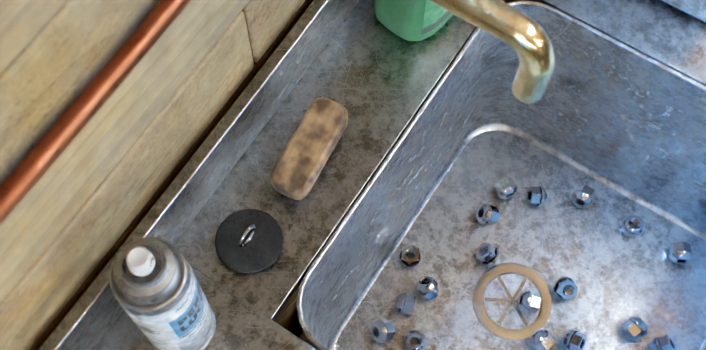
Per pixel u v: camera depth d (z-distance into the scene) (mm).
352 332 1075
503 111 1144
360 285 1071
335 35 947
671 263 1105
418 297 1090
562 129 1113
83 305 773
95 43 616
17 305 715
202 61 773
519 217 1126
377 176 891
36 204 660
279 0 842
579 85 1029
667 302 1088
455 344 1070
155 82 717
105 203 751
